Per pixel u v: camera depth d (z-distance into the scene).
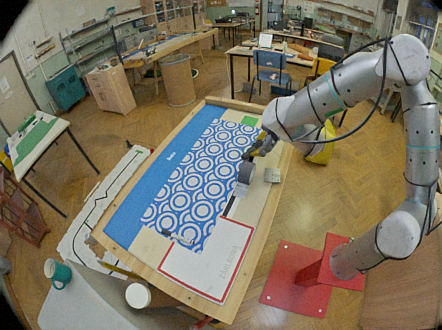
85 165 1.815
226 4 6.011
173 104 2.456
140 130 2.160
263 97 2.534
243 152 0.892
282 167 0.827
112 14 2.908
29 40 1.426
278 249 1.197
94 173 1.726
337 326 0.787
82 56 2.921
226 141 0.946
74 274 0.441
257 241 0.616
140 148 1.932
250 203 0.713
